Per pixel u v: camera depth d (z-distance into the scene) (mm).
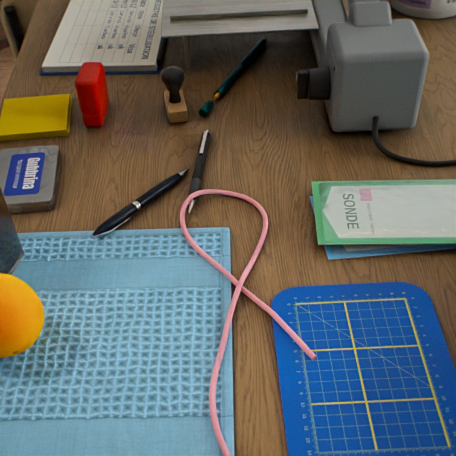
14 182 707
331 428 504
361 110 728
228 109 809
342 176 712
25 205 686
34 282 621
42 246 653
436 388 524
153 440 503
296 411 515
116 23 952
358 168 721
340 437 498
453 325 569
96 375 546
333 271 618
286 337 564
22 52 928
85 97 763
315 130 772
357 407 515
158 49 896
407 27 719
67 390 537
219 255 634
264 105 812
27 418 521
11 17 1161
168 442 501
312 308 585
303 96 755
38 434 511
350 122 739
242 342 566
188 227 668
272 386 535
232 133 775
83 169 740
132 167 739
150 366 549
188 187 711
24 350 547
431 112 787
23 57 918
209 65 882
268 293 603
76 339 572
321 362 545
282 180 712
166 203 694
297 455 490
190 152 753
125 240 654
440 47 889
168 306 593
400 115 733
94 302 600
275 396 528
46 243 656
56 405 528
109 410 522
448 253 628
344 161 730
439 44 894
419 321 570
